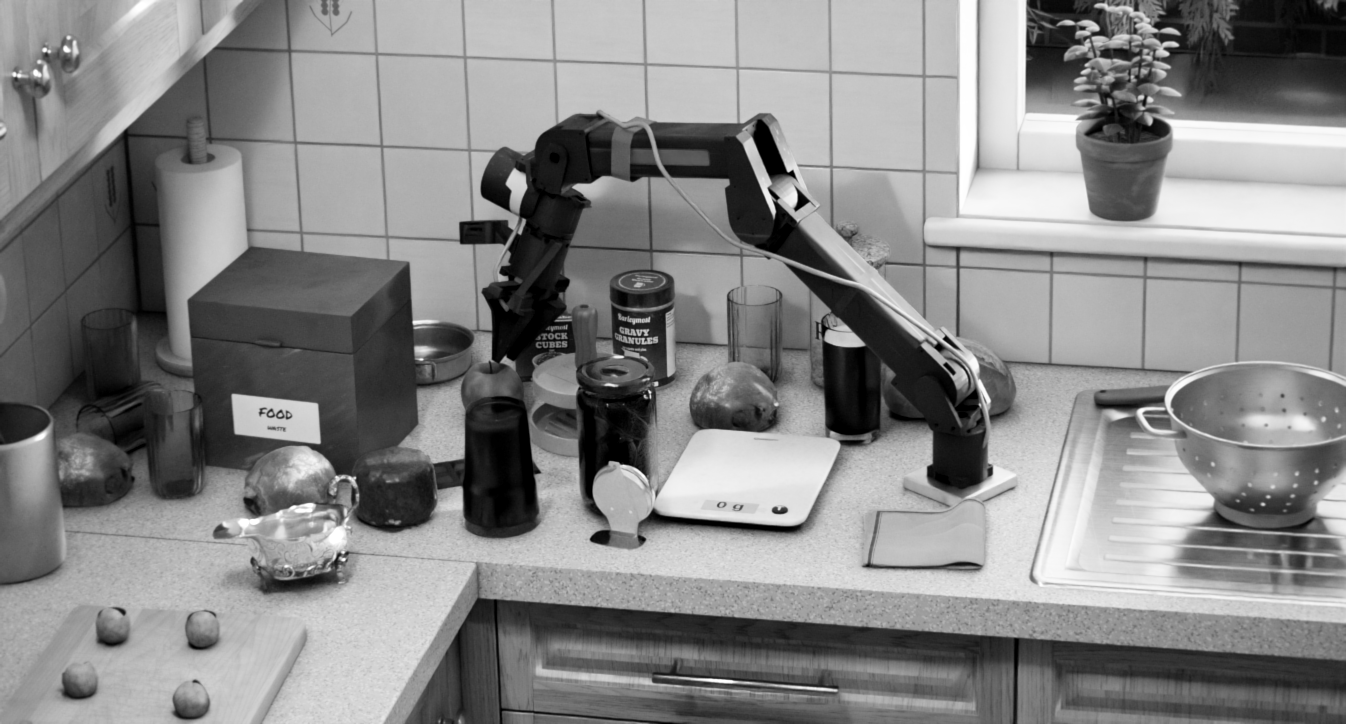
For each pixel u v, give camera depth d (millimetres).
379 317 3790
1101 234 3948
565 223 3852
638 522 3634
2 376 3855
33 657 3418
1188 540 3604
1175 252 3934
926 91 3954
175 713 3255
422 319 4195
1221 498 3612
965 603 3492
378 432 3817
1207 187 4067
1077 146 3966
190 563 3609
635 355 3985
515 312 3845
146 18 3382
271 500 3683
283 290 3789
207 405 3811
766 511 3647
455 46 4059
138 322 4245
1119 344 4013
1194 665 3504
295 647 3393
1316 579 3510
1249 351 3980
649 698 3654
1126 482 3743
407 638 3438
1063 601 3473
